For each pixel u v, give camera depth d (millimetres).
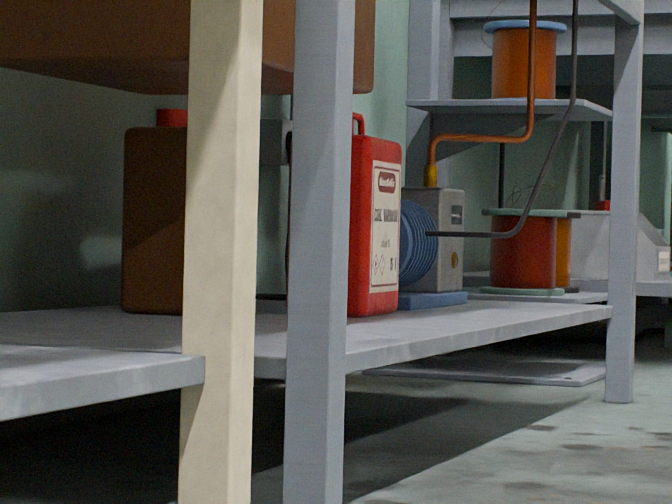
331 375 1376
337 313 1385
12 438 2072
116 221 2359
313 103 1376
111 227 2345
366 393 2769
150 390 1082
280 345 1570
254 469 1859
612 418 2483
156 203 2041
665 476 1888
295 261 1382
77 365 1053
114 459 1909
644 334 4200
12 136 2089
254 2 1175
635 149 2704
